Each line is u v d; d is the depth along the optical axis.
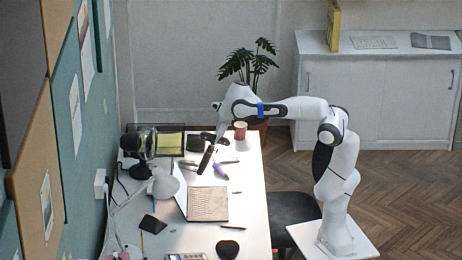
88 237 3.774
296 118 3.642
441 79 5.777
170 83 6.133
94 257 3.969
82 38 3.589
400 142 5.999
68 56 3.098
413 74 5.750
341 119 3.609
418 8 5.870
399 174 5.781
